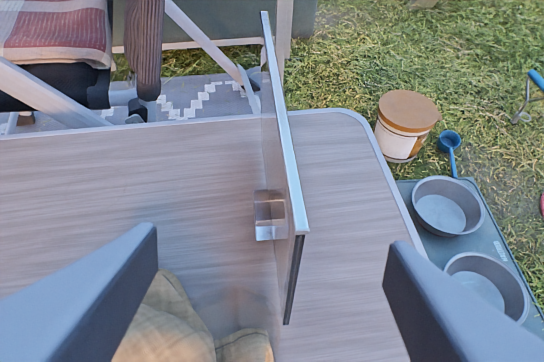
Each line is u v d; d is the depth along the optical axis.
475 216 0.879
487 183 0.989
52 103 0.403
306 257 0.290
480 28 1.488
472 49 1.380
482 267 0.809
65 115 0.418
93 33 0.538
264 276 0.280
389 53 1.359
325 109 0.397
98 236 0.298
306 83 1.239
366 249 0.295
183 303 0.255
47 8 0.578
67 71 0.492
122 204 0.318
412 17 1.516
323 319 0.261
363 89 1.226
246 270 0.283
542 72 1.297
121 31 1.148
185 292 0.268
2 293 0.267
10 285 0.271
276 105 0.197
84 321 0.067
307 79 1.252
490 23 1.496
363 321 0.260
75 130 0.371
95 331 0.071
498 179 0.998
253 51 1.346
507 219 0.919
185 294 0.267
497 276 0.796
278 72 0.214
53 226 0.303
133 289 0.091
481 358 0.063
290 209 0.160
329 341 0.251
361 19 1.509
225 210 0.316
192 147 0.360
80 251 0.289
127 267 0.086
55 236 0.297
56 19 0.555
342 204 0.322
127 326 0.089
